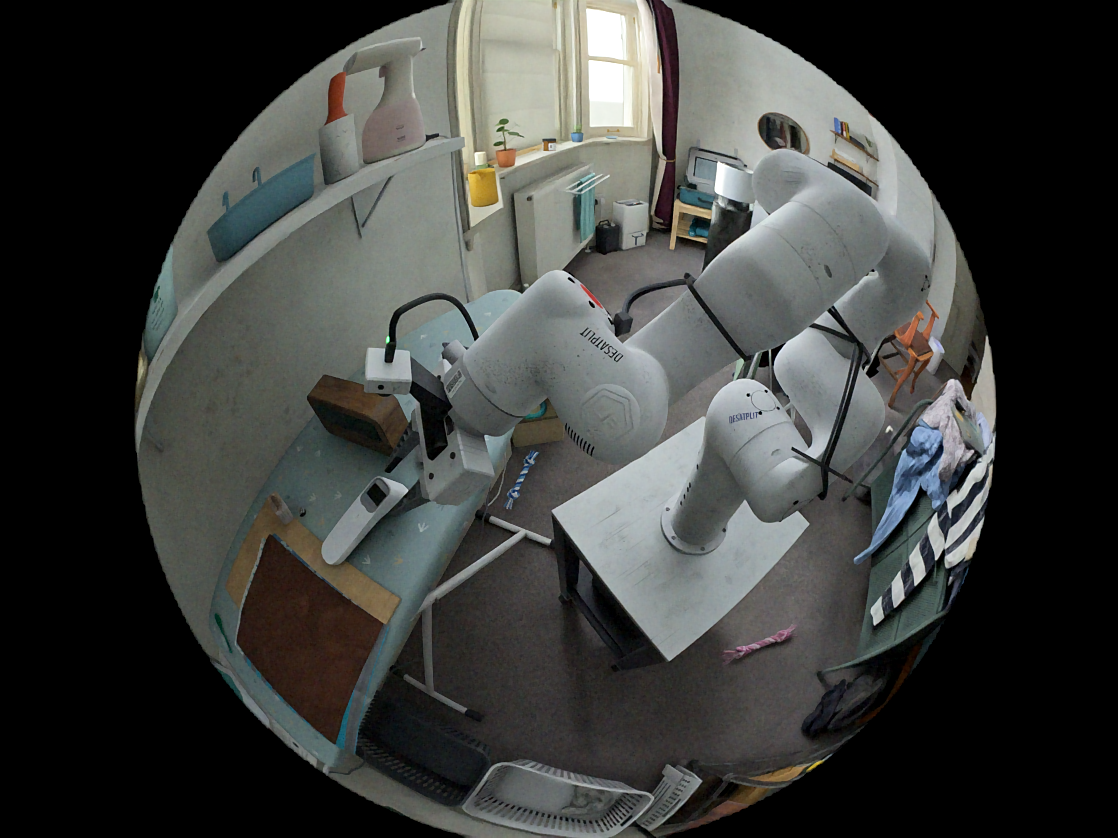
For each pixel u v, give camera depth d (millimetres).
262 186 197
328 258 494
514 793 632
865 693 487
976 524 244
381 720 786
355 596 352
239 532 384
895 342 2134
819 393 310
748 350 286
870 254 179
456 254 838
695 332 315
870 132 1082
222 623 260
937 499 574
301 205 271
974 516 282
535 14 858
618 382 242
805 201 192
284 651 275
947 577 353
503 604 1136
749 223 1699
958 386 576
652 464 705
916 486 748
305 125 277
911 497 760
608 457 253
